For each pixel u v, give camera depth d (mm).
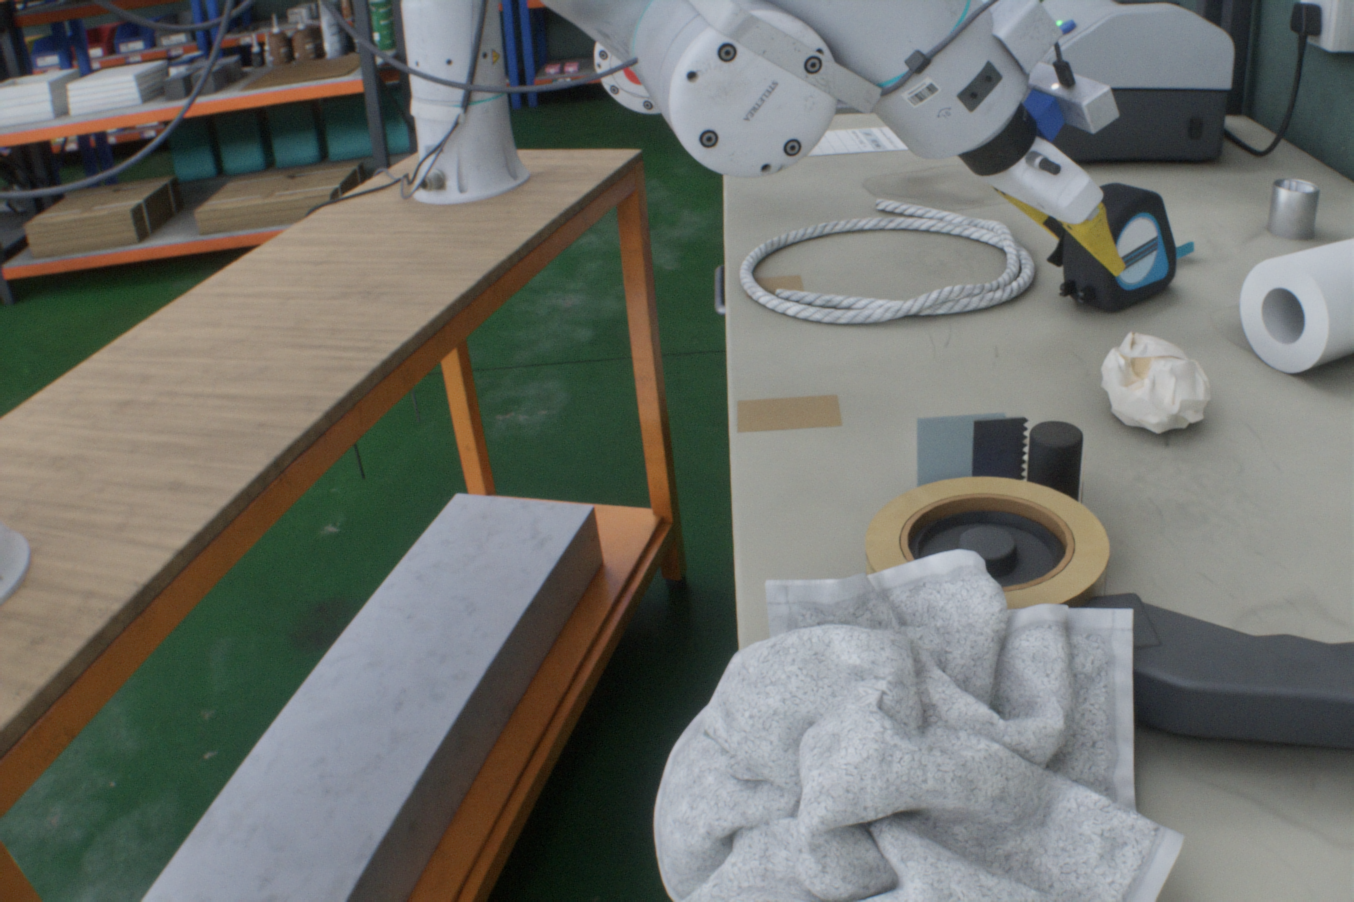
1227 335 838
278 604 1822
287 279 1147
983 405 733
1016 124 734
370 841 1090
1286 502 639
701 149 633
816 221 1044
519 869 1375
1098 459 677
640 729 1616
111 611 637
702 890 382
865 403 733
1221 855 418
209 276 3231
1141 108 1195
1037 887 386
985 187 1144
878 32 635
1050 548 523
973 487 549
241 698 1609
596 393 2530
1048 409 730
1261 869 412
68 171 4599
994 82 685
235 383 925
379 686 1302
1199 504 636
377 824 1112
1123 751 452
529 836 1425
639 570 1725
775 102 633
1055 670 435
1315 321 748
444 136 1339
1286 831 428
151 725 1534
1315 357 756
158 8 4780
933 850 361
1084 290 847
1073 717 422
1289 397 753
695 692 1690
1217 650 460
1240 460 679
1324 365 798
